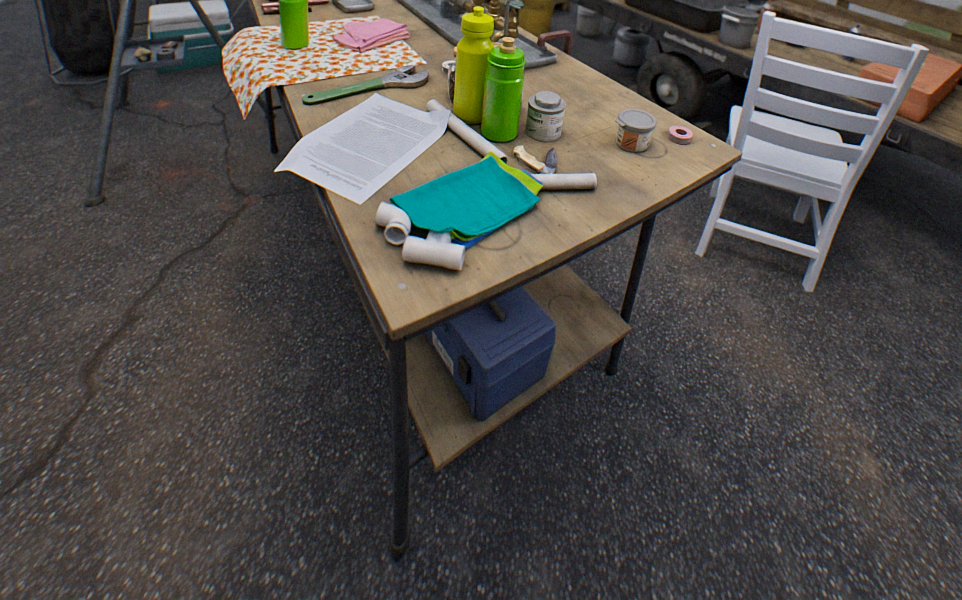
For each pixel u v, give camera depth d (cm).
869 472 105.0
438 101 102.7
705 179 86.5
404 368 70.9
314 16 143.0
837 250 177.7
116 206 155.3
